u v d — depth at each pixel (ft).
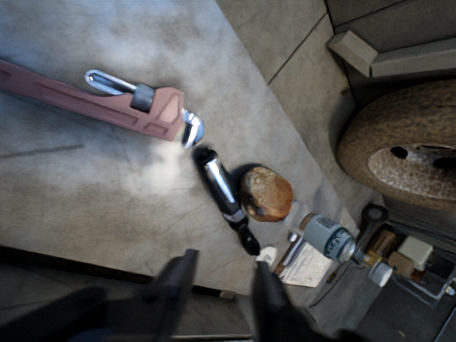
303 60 3.270
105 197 0.732
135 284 0.912
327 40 3.409
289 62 3.131
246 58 0.849
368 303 13.150
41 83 0.505
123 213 0.787
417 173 4.142
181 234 0.972
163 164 0.808
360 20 2.997
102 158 0.685
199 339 0.920
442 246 7.788
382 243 6.482
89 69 0.591
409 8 2.500
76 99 0.558
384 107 3.115
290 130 1.142
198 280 1.145
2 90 0.514
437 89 2.615
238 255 1.267
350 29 3.191
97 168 0.687
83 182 0.679
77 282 0.734
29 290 0.609
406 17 2.594
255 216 0.868
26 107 0.547
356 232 2.300
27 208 0.621
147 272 0.940
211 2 0.706
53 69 0.551
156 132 0.698
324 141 4.350
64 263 2.343
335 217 1.858
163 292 0.201
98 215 0.740
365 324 13.581
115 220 0.779
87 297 0.171
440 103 2.486
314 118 3.910
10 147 0.557
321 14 3.155
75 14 0.539
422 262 5.458
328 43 3.444
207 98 0.815
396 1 2.539
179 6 0.659
